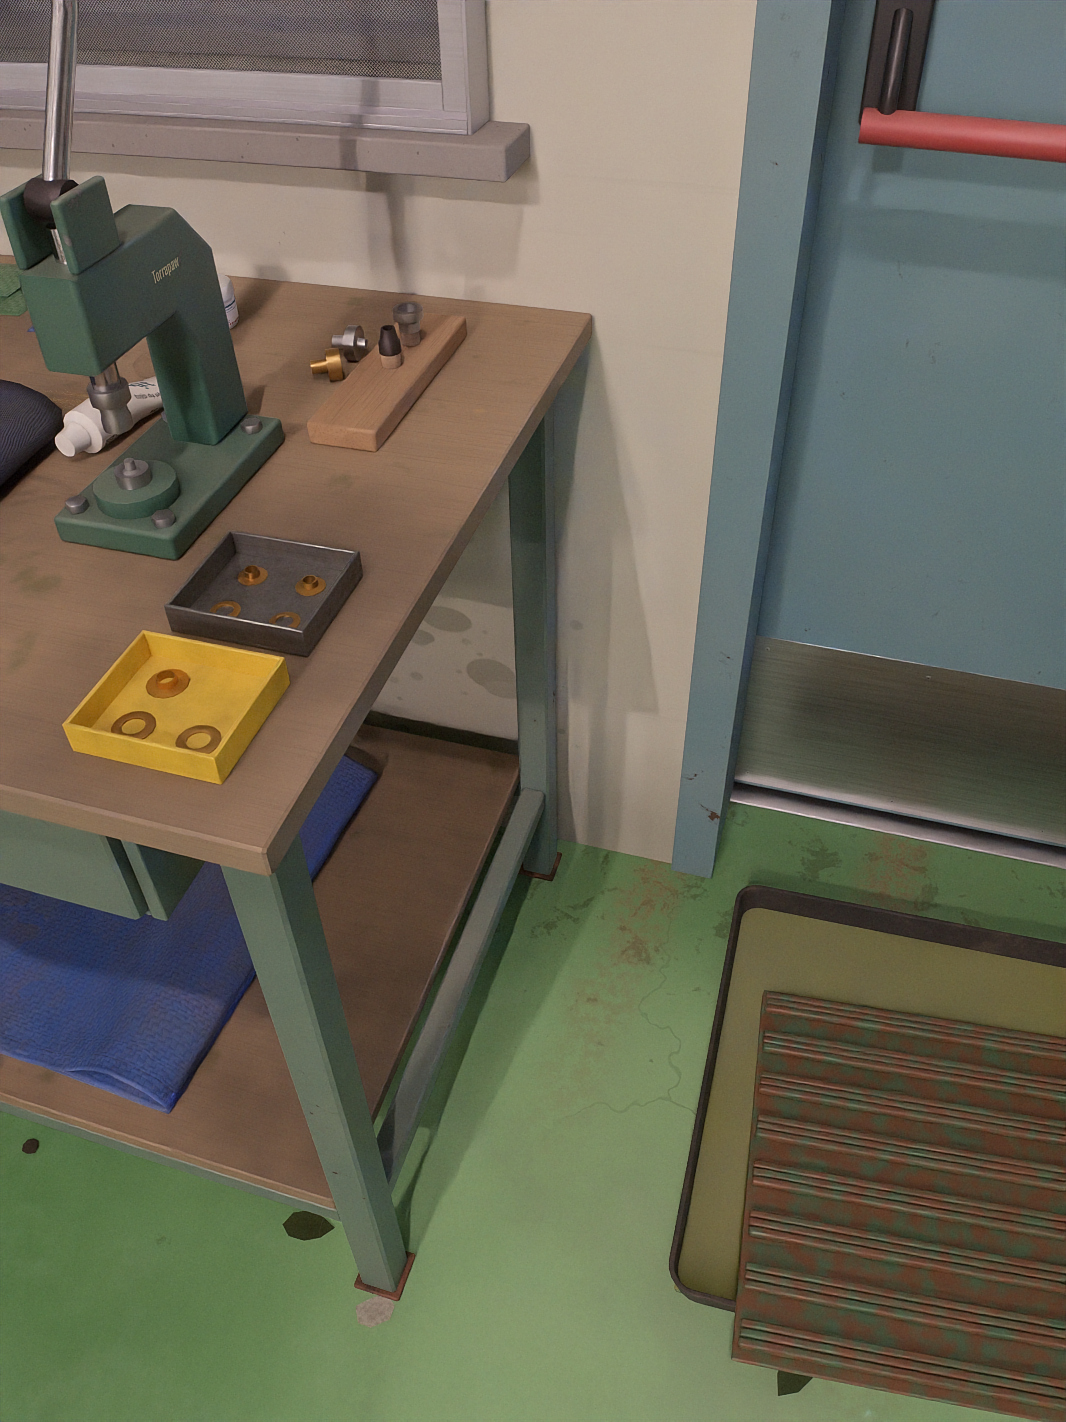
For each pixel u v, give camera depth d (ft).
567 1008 4.727
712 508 3.890
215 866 4.359
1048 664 4.608
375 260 3.676
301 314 3.604
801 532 4.540
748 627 4.251
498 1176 4.204
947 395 3.987
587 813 5.217
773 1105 4.277
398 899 4.343
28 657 2.381
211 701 2.251
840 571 4.608
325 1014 2.714
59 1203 4.141
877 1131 4.187
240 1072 3.817
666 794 4.977
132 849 2.372
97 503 2.649
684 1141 4.291
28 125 3.429
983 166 3.460
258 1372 3.714
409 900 4.339
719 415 3.648
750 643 4.621
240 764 2.140
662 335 3.564
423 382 3.181
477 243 3.536
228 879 2.337
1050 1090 4.278
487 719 4.991
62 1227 4.075
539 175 3.336
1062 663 4.584
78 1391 3.669
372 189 3.515
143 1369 3.720
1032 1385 3.449
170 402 2.813
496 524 4.259
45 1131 4.351
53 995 4.023
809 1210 3.949
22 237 2.219
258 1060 3.850
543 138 3.260
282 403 3.171
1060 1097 4.256
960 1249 3.798
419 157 3.155
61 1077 3.808
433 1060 3.914
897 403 4.062
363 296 3.696
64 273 2.239
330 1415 3.616
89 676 2.333
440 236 3.556
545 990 4.793
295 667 2.342
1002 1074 4.339
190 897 4.262
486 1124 4.357
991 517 4.250
